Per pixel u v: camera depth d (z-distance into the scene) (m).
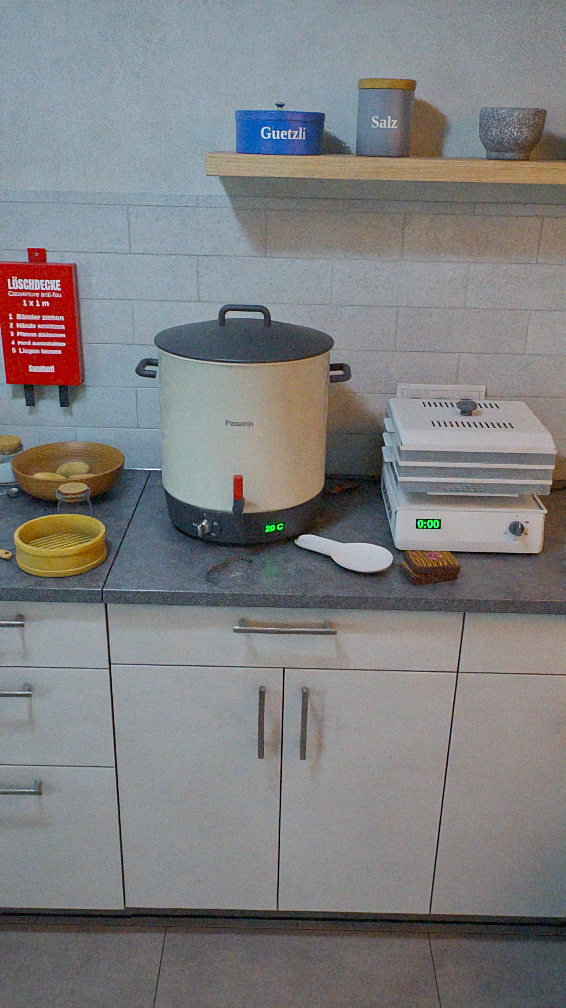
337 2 1.785
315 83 1.842
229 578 1.661
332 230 1.950
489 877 1.910
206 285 1.998
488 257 1.971
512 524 1.750
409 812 1.841
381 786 1.815
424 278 1.989
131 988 1.887
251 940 2.004
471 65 1.828
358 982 1.913
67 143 1.890
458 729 1.758
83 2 1.787
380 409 2.110
